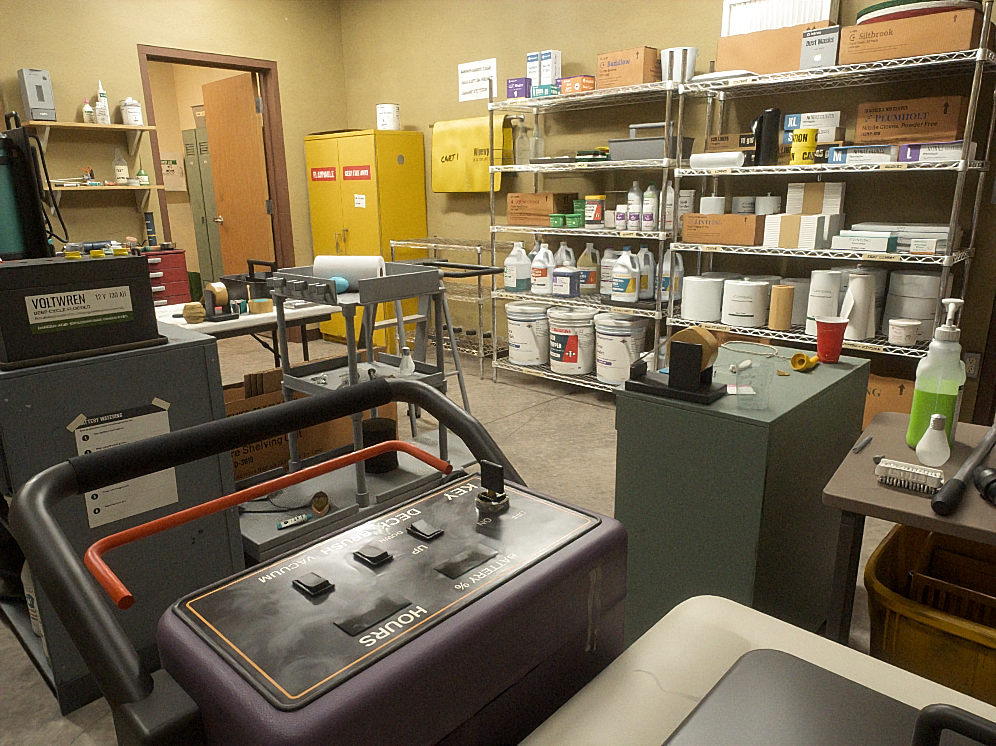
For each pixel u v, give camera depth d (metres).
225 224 6.204
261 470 2.793
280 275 2.425
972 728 0.400
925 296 2.947
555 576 0.519
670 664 0.536
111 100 4.512
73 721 1.714
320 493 2.417
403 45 5.173
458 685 0.451
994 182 2.897
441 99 5.022
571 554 0.542
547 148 4.471
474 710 0.469
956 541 1.640
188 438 0.620
